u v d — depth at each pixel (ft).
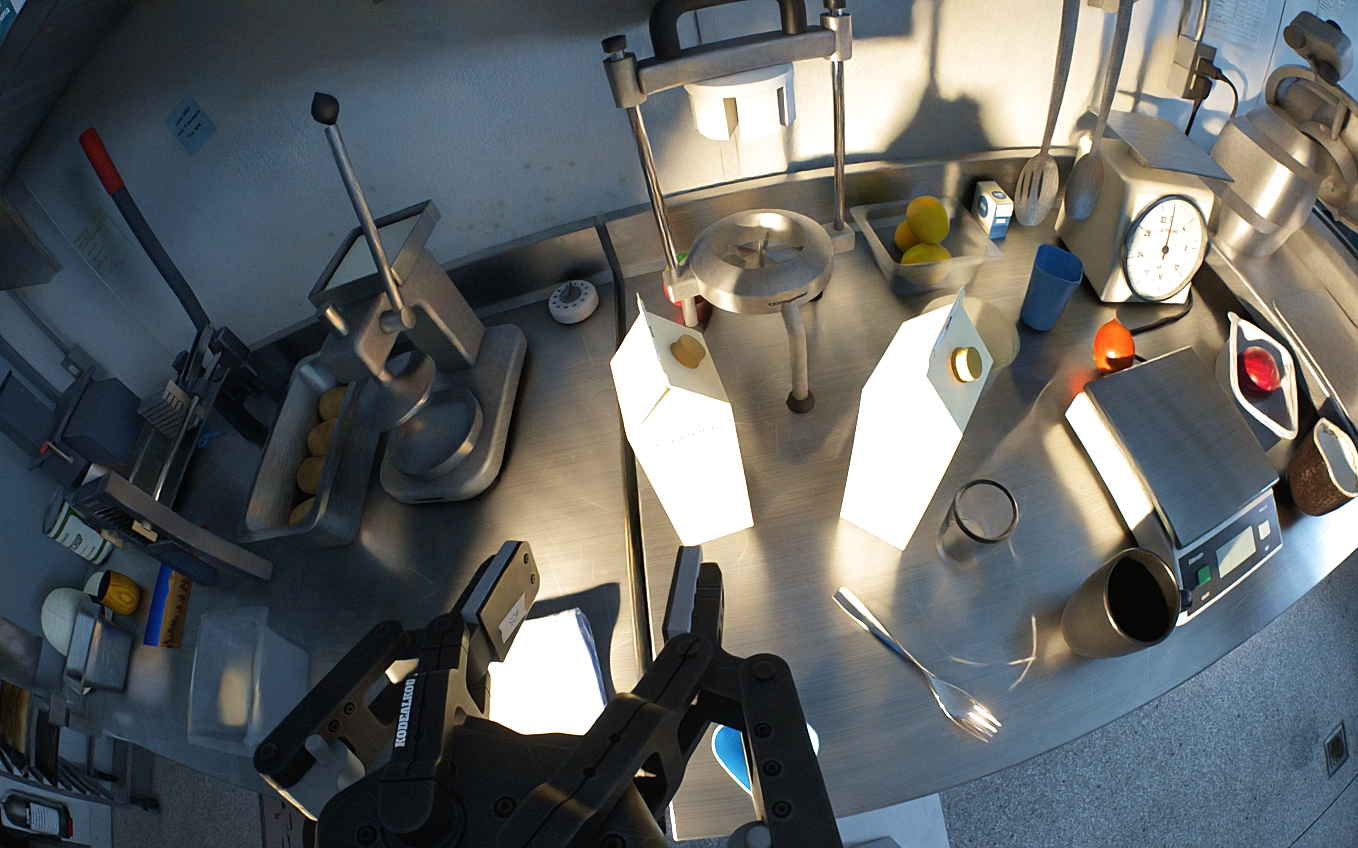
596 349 2.265
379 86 1.642
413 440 1.986
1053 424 1.633
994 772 1.080
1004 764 1.082
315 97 1.052
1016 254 2.153
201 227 1.867
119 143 1.295
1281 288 1.437
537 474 1.943
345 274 1.596
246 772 1.350
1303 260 1.487
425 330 1.935
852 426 1.805
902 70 1.875
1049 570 1.360
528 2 1.512
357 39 1.447
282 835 3.443
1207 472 1.156
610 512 1.793
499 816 0.252
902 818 3.080
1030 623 1.289
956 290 2.084
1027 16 1.585
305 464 1.982
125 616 1.914
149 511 1.338
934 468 1.104
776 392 1.951
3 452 1.738
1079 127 2.055
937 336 0.880
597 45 1.710
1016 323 1.921
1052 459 1.561
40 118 0.849
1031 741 1.095
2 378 1.755
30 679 1.510
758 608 1.509
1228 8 1.189
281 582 1.867
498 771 0.283
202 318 1.936
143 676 1.654
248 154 1.673
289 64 1.423
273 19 1.237
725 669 0.373
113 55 0.951
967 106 2.014
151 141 1.386
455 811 0.250
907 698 1.265
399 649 0.391
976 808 2.995
